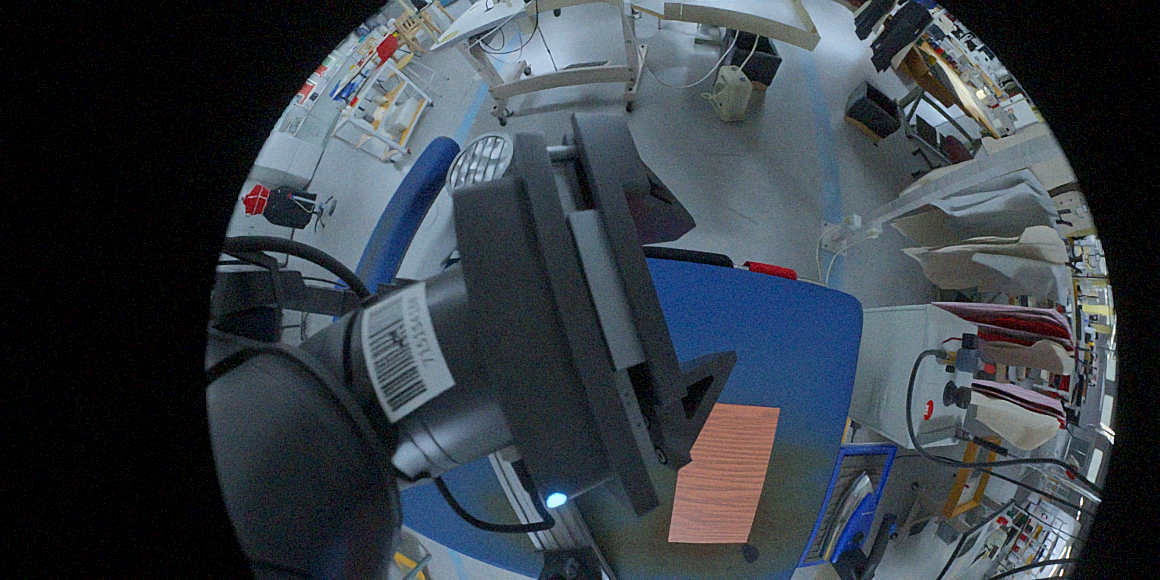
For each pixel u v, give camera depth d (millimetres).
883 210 822
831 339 463
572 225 58
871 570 373
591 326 58
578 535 467
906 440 420
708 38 999
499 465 451
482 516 520
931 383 395
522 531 96
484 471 503
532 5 301
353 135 955
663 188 87
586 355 57
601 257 61
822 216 1266
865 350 593
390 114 999
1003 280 460
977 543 769
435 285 51
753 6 337
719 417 485
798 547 524
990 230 449
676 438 97
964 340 308
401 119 846
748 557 534
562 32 995
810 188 1242
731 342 468
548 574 420
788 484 507
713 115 1177
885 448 489
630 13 394
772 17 348
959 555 749
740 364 473
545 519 95
